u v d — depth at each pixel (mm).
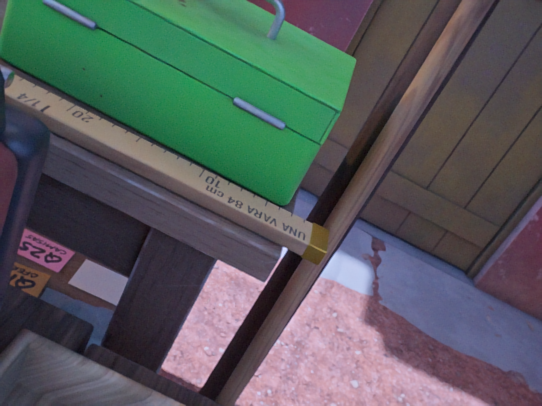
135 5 385
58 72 417
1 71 212
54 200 445
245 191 399
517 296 2228
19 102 367
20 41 413
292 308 625
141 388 272
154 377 326
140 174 376
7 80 231
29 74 426
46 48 411
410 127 519
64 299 880
